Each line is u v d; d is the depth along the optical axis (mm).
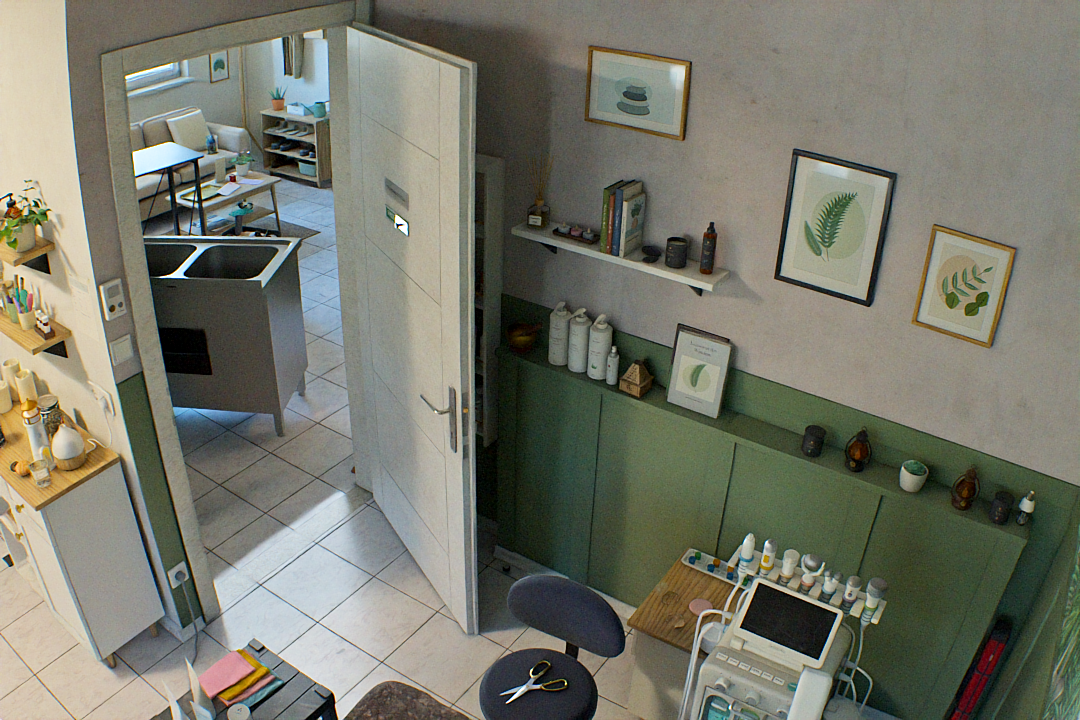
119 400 2588
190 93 7422
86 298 2459
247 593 3363
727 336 2802
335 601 3371
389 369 3288
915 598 2665
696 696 1996
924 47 2107
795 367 2713
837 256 2480
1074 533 2147
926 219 2300
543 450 3287
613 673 3139
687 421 2856
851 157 2348
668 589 2829
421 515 3371
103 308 2444
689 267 2704
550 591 2457
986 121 2097
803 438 2690
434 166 2515
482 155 3014
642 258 2746
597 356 2988
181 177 6673
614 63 2607
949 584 2576
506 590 3491
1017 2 1914
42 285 2639
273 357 4052
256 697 2051
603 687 3079
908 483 2528
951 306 2347
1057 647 1778
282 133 7560
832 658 1954
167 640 3092
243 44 2580
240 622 3222
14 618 3048
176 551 2973
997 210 2177
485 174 2929
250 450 4200
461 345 2650
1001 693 2365
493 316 3229
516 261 3142
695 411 2888
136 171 4628
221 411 4480
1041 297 2197
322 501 3903
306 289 5790
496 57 2834
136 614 2935
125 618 2890
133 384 2617
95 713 2726
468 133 2343
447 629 3287
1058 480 2352
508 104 2887
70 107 2122
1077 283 2123
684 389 2880
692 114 2555
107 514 2716
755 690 1886
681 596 2802
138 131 6686
